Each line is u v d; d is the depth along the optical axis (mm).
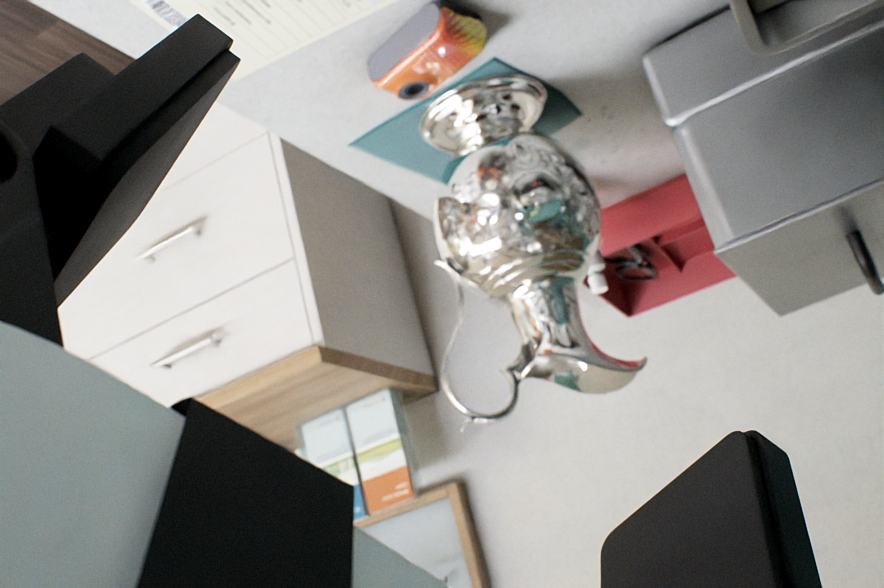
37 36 1946
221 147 1848
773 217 671
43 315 75
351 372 1703
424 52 643
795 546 120
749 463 131
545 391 1851
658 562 135
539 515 1804
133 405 65
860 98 661
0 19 1878
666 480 1712
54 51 1998
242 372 1709
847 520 1567
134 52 611
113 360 1857
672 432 1725
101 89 95
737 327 1712
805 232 691
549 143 720
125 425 63
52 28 1936
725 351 1713
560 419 1826
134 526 57
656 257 1172
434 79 672
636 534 144
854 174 652
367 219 1974
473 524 1855
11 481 54
